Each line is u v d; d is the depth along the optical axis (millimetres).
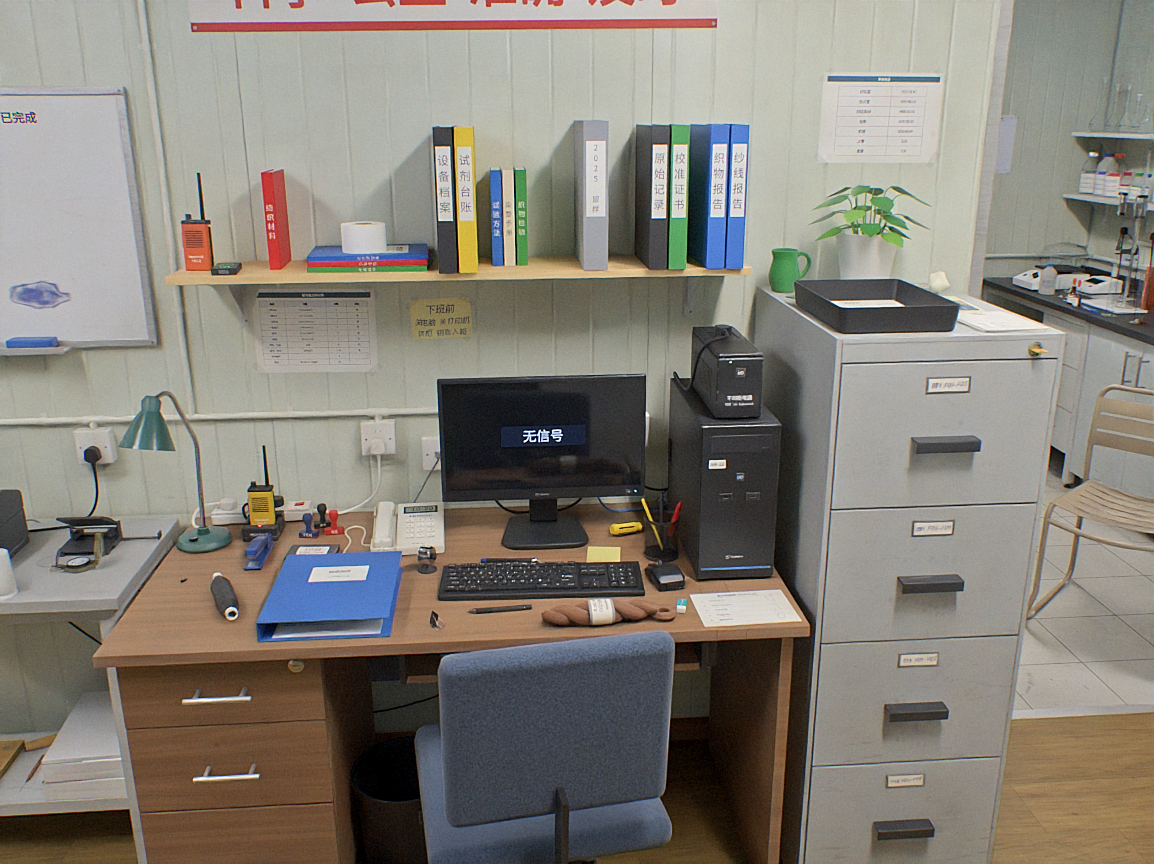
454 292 2496
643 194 2310
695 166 2362
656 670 1697
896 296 2282
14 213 2350
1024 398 2007
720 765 2723
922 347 1961
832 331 2005
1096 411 3670
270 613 2000
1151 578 3913
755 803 2344
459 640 1981
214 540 2400
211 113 2330
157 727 2035
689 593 2169
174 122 2329
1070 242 5598
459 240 2209
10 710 2739
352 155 2381
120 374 2492
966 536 2089
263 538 2356
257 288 2456
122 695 2003
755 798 2343
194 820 2101
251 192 2388
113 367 2486
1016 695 3137
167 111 2321
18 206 2346
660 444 2657
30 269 2390
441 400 2346
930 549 2091
